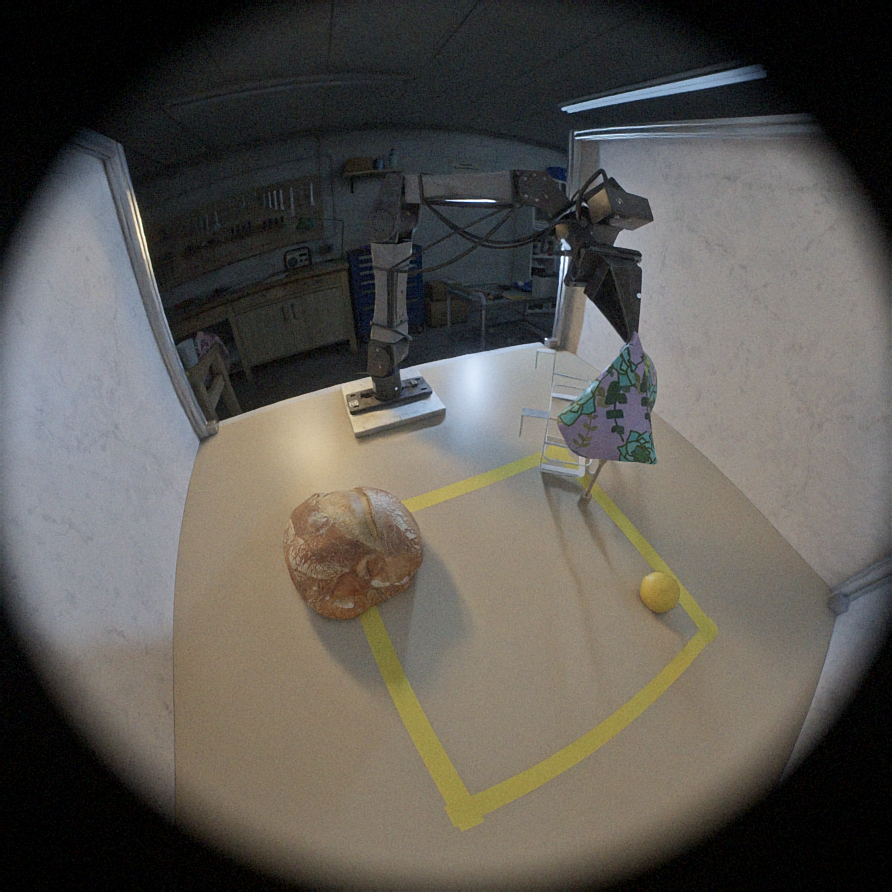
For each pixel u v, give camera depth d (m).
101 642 0.138
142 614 0.221
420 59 0.852
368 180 2.338
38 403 0.136
